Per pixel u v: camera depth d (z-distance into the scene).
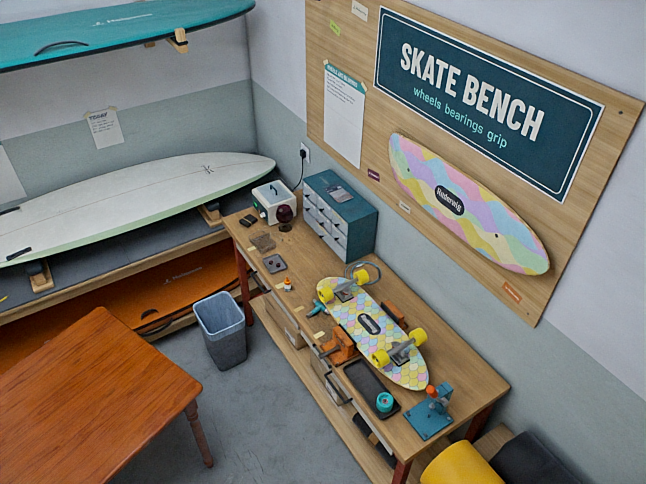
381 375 1.883
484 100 1.453
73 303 2.941
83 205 2.461
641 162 1.142
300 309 2.120
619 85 1.120
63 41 1.843
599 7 1.094
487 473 1.659
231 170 2.763
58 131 2.486
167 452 2.550
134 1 2.329
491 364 1.924
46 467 1.750
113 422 1.882
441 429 1.717
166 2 2.275
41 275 2.277
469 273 1.815
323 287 2.007
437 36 1.518
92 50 1.870
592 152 1.224
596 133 1.196
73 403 1.938
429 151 1.668
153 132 2.776
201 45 2.635
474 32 1.397
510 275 1.635
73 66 2.349
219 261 3.224
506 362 1.840
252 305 2.974
